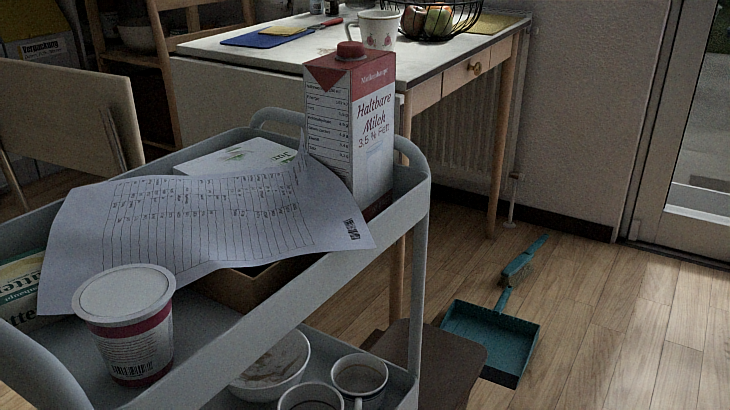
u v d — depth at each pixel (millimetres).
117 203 592
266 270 495
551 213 2080
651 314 1659
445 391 1081
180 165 700
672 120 1794
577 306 1694
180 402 397
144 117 2542
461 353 1173
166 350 433
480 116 1977
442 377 1113
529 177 2078
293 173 671
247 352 448
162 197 603
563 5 1789
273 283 507
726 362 1482
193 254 516
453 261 1909
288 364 875
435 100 1324
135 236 538
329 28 1569
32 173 2448
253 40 1413
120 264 518
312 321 1637
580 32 1794
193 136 1455
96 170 905
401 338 1214
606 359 1496
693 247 1914
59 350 471
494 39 1474
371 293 1754
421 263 731
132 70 2949
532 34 1873
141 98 2501
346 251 538
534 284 1792
